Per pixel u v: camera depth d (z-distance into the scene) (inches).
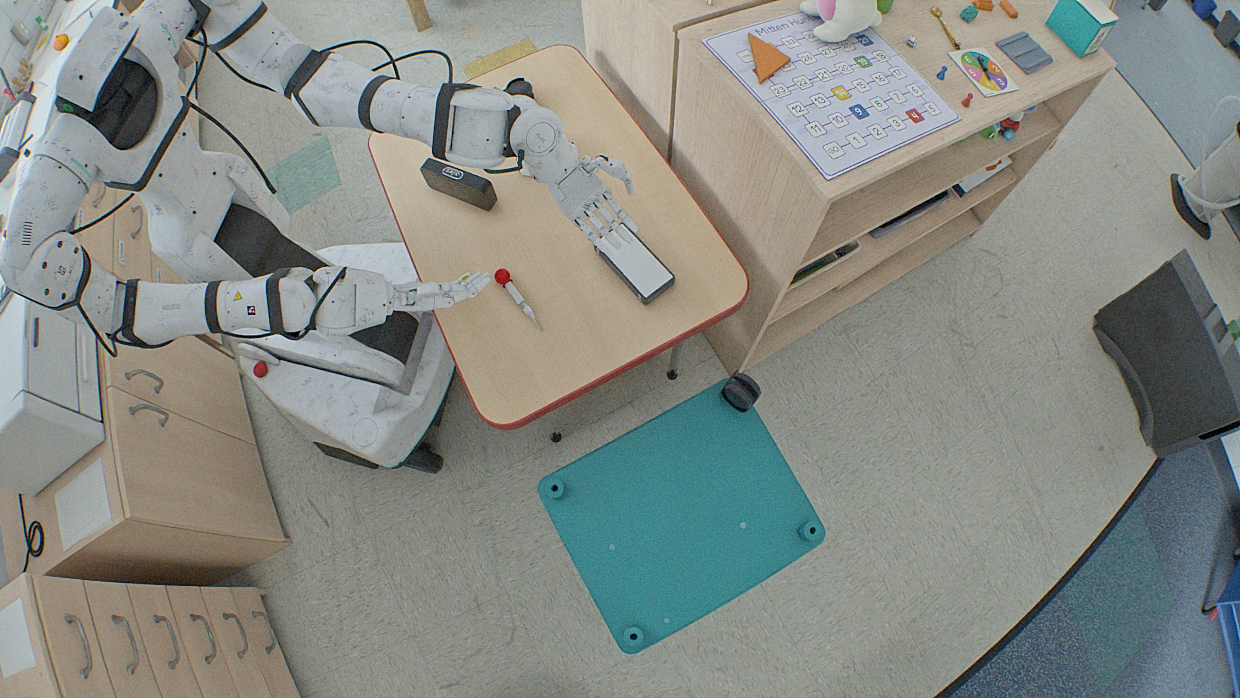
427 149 46.12
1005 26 35.58
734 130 36.05
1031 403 60.03
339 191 75.36
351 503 60.62
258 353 47.85
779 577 55.93
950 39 34.64
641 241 40.64
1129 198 70.08
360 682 53.67
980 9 36.24
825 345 64.12
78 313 22.42
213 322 29.57
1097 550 52.75
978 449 58.76
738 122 35.01
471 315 40.61
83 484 34.15
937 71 33.33
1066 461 57.12
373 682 53.69
